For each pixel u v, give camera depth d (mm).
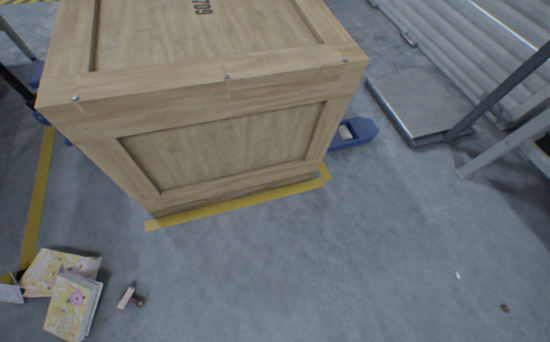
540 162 983
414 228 1099
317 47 633
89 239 967
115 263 930
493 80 1460
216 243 997
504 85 1016
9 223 975
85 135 549
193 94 545
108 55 582
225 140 750
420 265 1016
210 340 829
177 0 736
